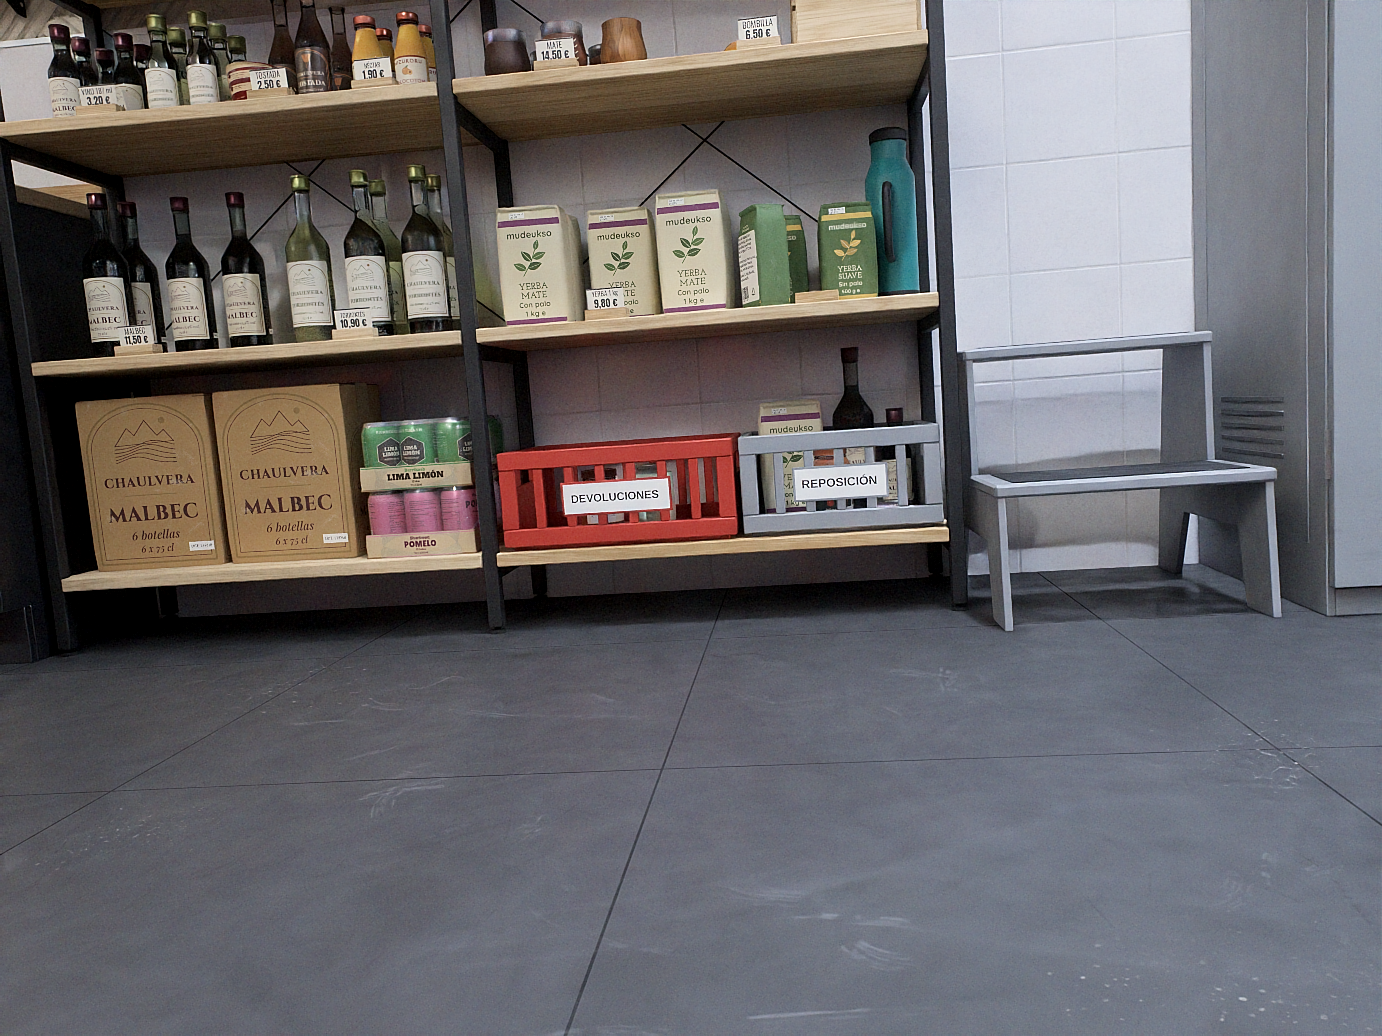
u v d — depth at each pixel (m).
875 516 1.784
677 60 1.721
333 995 0.717
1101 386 2.046
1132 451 2.054
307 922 0.826
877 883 0.821
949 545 1.778
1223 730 1.112
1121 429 2.051
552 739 1.239
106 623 2.111
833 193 2.053
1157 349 2.029
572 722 1.301
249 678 1.663
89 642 2.059
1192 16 1.949
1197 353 1.801
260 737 1.336
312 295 1.915
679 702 1.354
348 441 1.920
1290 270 1.622
